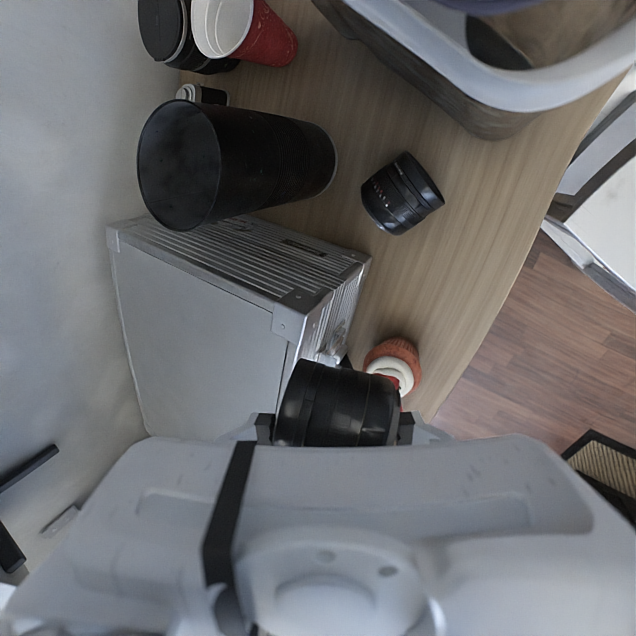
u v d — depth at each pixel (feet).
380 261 1.203
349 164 1.089
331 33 0.873
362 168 1.074
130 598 0.229
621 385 2.926
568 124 0.695
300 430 0.509
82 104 0.933
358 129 1.012
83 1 0.821
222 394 1.089
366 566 0.222
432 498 0.307
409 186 0.831
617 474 3.349
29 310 1.078
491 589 0.185
